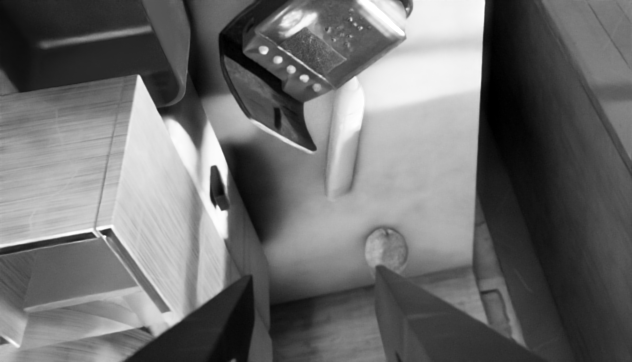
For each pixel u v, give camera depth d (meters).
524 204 0.643
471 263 0.599
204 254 0.313
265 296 0.455
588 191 0.451
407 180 0.484
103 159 0.229
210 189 0.348
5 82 0.298
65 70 0.318
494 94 0.694
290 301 0.581
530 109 0.563
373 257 0.510
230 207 0.390
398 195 0.496
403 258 0.518
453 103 0.432
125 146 0.233
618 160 0.389
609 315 0.451
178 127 0.308
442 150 0.467
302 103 0.373
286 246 0.516
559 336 0.564
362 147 0.446
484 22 0.683
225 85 0.380
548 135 0.523
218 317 0.101
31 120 0.244
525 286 0.599
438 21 0.377
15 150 0.234
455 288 0.583
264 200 0.467
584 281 0.494
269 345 0.440
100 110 0.247
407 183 0.487
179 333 0.095
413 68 0.401
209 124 0.372
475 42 0.395
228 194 0.391
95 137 0.237
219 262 0.340
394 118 0.431
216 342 0.092
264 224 0.488
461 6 0.372
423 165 0.475
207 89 0.379
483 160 0.708
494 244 0.632
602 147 0.411
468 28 0.386
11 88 0.301
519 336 0.571
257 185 0.453
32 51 0.325
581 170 0.458
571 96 0.453
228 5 0.340
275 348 0.550
